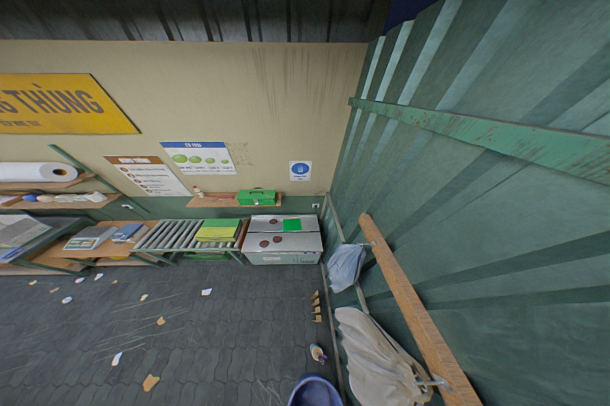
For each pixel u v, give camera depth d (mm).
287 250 1585
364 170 813
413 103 475
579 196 199
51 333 1496
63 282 1887
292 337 1480
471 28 319
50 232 1682
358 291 844
